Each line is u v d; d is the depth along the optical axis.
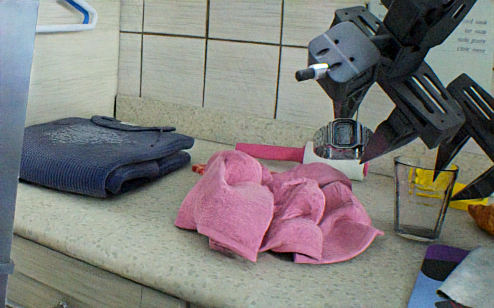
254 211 0.591
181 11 1.144
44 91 1.083
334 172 0.714
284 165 0.963
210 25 1.107
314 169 0.731
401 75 0.457
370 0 0.899
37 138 0.880
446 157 0.591
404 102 0.457
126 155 0.794
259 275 0.562
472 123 0.536
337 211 0.638
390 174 0.899
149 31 1.202
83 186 0.760
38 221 0.703
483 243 0.624
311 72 0.412
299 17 0.988
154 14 1.188
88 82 1.186
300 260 0.578
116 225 0.690
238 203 0.596
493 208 0.650
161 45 1.186
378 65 0.410
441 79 0.840
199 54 1.131
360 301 0.504
